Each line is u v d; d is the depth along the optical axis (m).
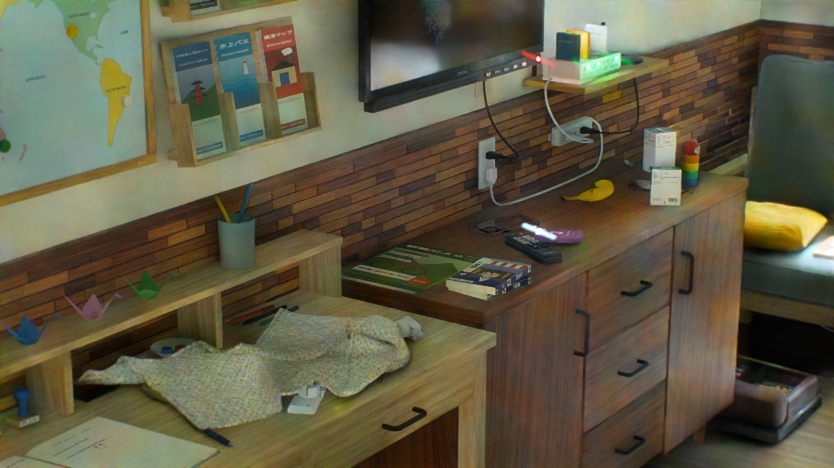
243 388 2.831
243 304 3.265
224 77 3.060
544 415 3.526
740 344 5.171
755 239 4.718
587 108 4.327
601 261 3.623
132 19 2.873
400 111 3.621
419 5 3.482
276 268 3.157
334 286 3.343
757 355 5.078
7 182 2.697
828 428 4.535
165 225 3.025
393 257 3.561
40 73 2.716
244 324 3.180
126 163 2.910
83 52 2.789
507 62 3.820
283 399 2.827
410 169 3.678
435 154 3.760
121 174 2.927
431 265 3.507
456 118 3.793
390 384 2.894
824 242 4.757
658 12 4.594
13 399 2.791
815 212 4.894
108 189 2.906
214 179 3.139
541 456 3.546
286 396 2.840
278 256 3.191
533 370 3.450
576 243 3.678
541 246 3.582
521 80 4.033
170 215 3.031
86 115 2.820
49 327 2.799
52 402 2.772
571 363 3.590
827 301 4.588
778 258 4.690
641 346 3.876
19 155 2.709
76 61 2.779
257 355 2.909
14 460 2.551
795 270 4.626
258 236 3.270
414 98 3.519
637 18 4.494
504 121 3.990
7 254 2.734
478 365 3.142
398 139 3.607
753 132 5.036
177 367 2.883
